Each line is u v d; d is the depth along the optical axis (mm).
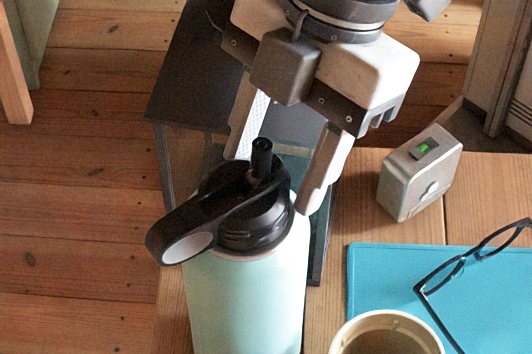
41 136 1791
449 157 841
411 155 832
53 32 1976
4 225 1658
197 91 670
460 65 1896
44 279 1584
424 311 811
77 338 1511
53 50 1942
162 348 795
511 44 1372
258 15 552
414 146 838
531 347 784
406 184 819
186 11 742
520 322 800
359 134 531
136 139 1783
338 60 524
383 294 824
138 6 2023
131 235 1642
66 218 1667
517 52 1372
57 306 1550
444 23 1975
